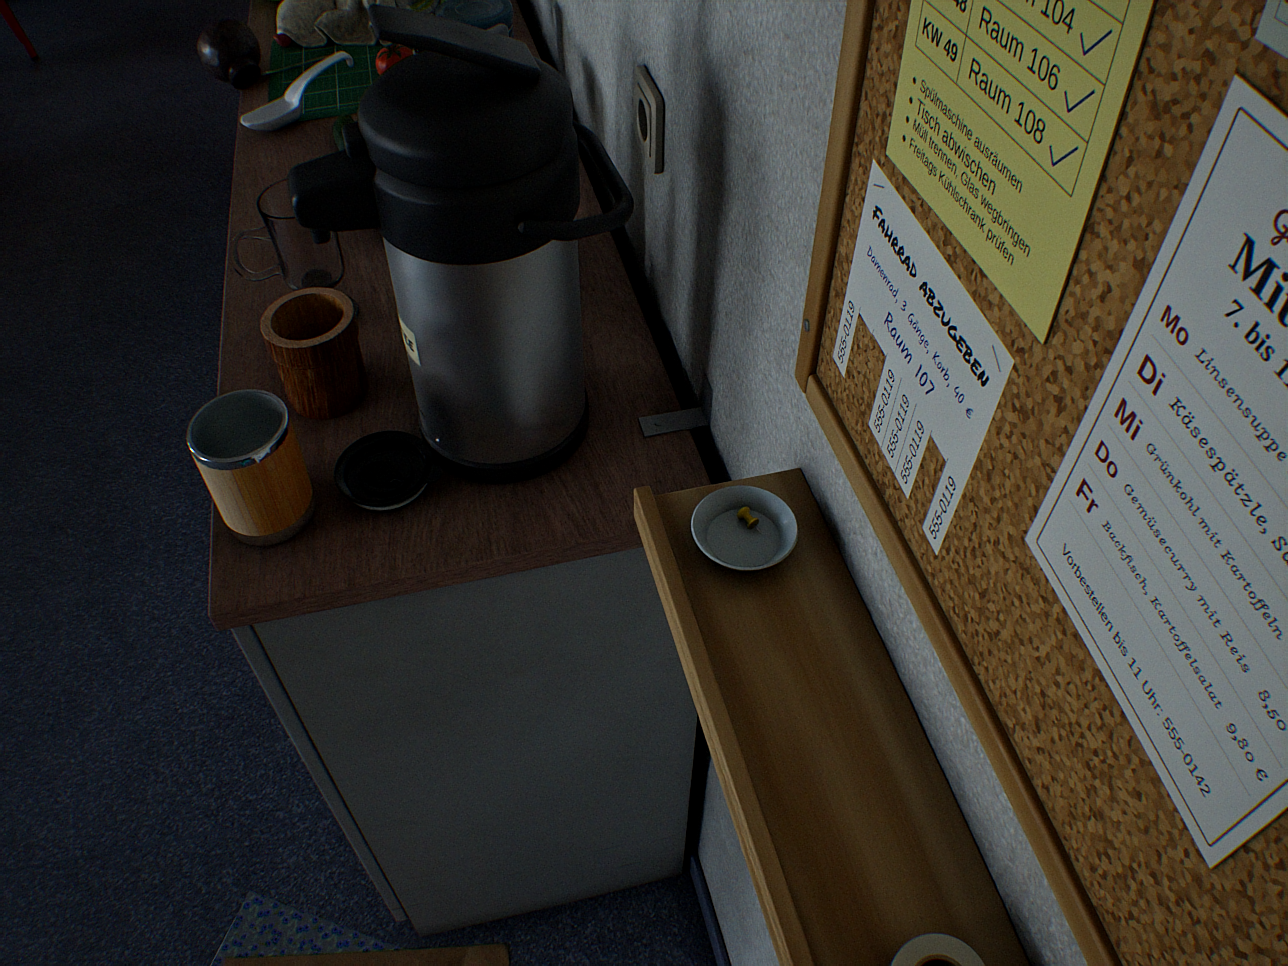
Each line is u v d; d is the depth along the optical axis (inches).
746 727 23.09
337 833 62.32
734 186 29.65
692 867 59.71
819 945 19.78
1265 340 10.45
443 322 30.64
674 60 33.33
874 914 20.20
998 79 14.52
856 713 23.35
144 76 131.59
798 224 25.18
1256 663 11.41
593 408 38.46
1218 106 10.48
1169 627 12.99
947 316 17.71
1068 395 14.53
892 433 20.97
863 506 22.70
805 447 27.84
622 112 42.78
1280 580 10.83
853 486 23.08
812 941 19.84
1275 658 11.08
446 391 32.95
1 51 139.50
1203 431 11.72
